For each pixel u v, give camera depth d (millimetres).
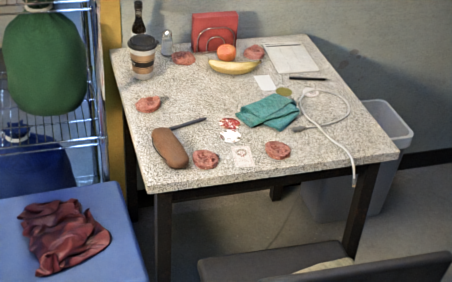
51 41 1807
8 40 1820
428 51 2486
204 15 2026
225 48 2026
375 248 2451
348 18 2285
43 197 1890
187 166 1610
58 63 1839
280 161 1652
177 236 2433
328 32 2297
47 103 1904
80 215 1757
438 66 2548
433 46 2478
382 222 2572
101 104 1809
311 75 2019
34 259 1694
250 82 1960
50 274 1638
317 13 2235
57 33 1809
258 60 2074
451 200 2711
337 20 2277
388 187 2506
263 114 1772
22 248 1722
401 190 2742
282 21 2214
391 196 2706
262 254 1763
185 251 2373
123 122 2193
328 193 2424
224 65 1975
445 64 2553
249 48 2109
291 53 2119
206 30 2043
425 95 2625
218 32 2060
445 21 2420
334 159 1674
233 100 1872
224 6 2115
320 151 1699
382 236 2507
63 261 1661
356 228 1918
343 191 2441
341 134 1768
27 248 1724
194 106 1832
